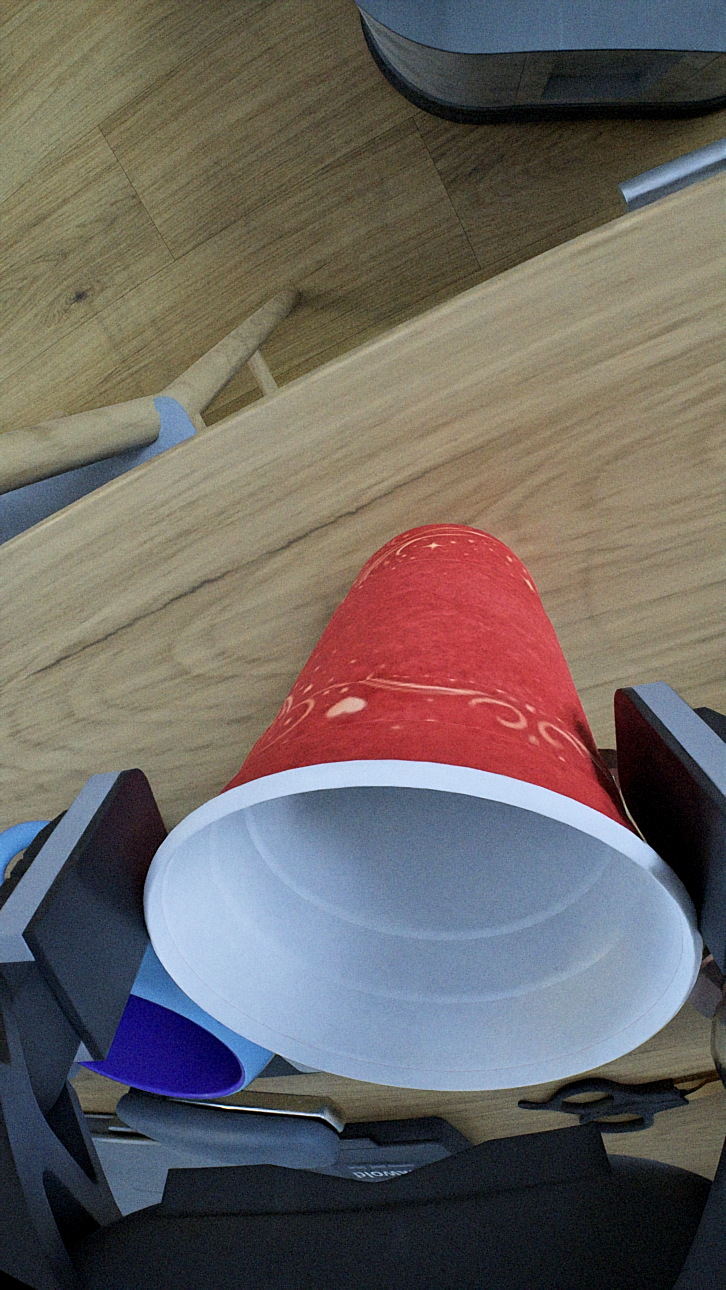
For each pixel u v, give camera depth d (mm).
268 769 82
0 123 747
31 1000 66
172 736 224
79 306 862
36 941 68
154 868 84
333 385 157
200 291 836
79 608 201
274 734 98
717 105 638
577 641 185
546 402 153
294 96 708
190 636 201
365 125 717
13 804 257
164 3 664
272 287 824
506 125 700
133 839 95
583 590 177
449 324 147
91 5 667
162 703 217
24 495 496
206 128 735
